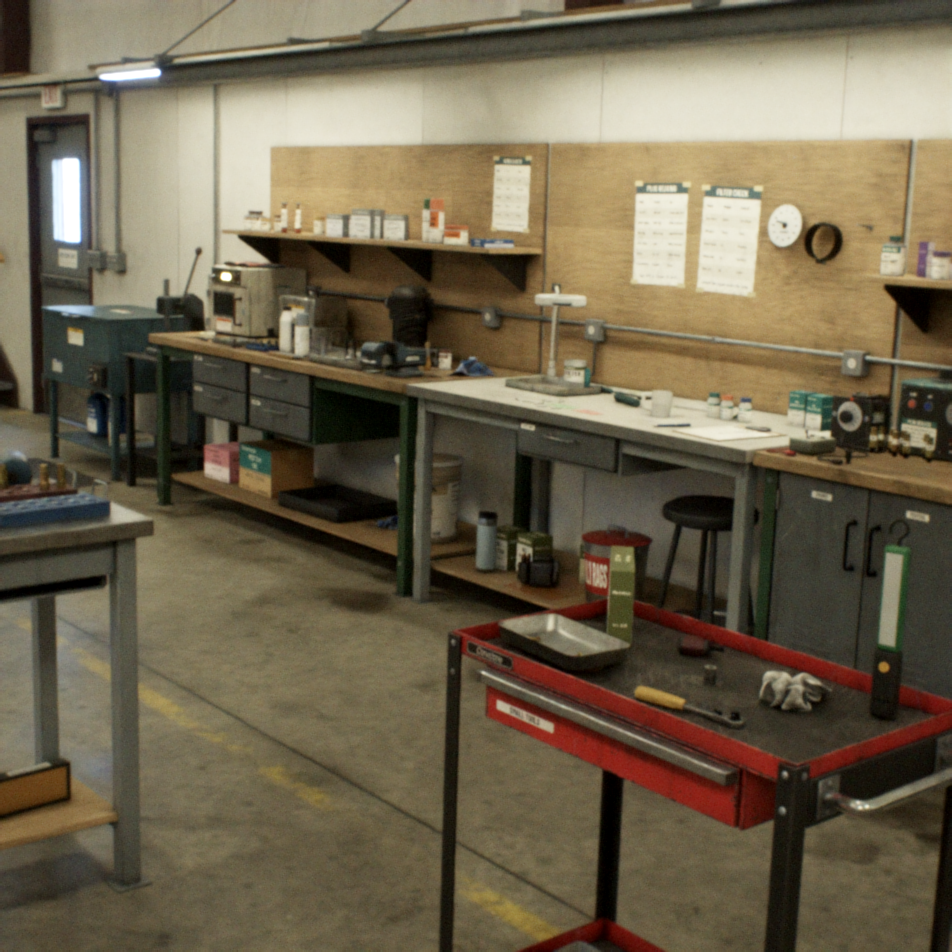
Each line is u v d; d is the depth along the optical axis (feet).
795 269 17.618
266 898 11.674
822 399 16.663
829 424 16.804
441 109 22.633
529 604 20.387
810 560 14.909
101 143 31.749
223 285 25.564
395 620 19.420
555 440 17.723
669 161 19.016
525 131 21.196
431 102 22.806
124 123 30.830
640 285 19.629
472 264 22.308
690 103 18.734
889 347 16.698
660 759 7.637
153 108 29.785
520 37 18.405
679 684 8.372
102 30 33.173
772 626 15.377
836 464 14.623
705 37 16.090
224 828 12.931
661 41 16.593
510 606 20.257
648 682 8.391
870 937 11.343
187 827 12.927
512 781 14.177
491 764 14.586
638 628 9.448
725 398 17.329
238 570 21.721
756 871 12.415
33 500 11.311
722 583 19.094
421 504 20.044
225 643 18.208
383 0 25.023
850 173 16.880
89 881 11.862
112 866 12.138
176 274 29.696
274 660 17.608
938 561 13.744
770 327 17.996
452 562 20.443
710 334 18.757
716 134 18.452
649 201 19.353
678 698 7.922
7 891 11.649
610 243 19.989
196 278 29.079
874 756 7.336
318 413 21.959
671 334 19.138
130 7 32.077
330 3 26.216
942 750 7.686
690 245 18.875
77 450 31.125
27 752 14.515
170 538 23.570
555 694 8.240
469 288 22.418
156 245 30.241
